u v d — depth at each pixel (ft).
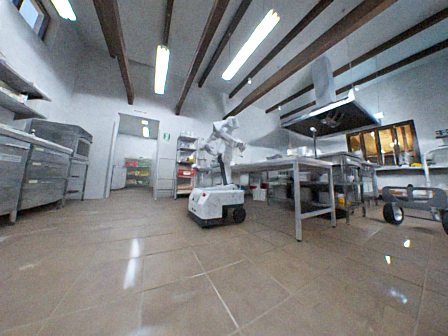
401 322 1.333
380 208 7.624
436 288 1.757
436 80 9.360
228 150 5.453
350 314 1.456
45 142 4.514
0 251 2.357
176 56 10.617
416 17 7.060
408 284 1.862
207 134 13.597
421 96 9.983
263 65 10.790
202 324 1.362
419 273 2.085
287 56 10.304
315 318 1.427
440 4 6.365
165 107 11.858
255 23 8.095
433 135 9.380
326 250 2.935
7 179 3.337
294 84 13.407
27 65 5.463
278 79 8.054
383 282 1.927
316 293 1.771
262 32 5.648
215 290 1.836
